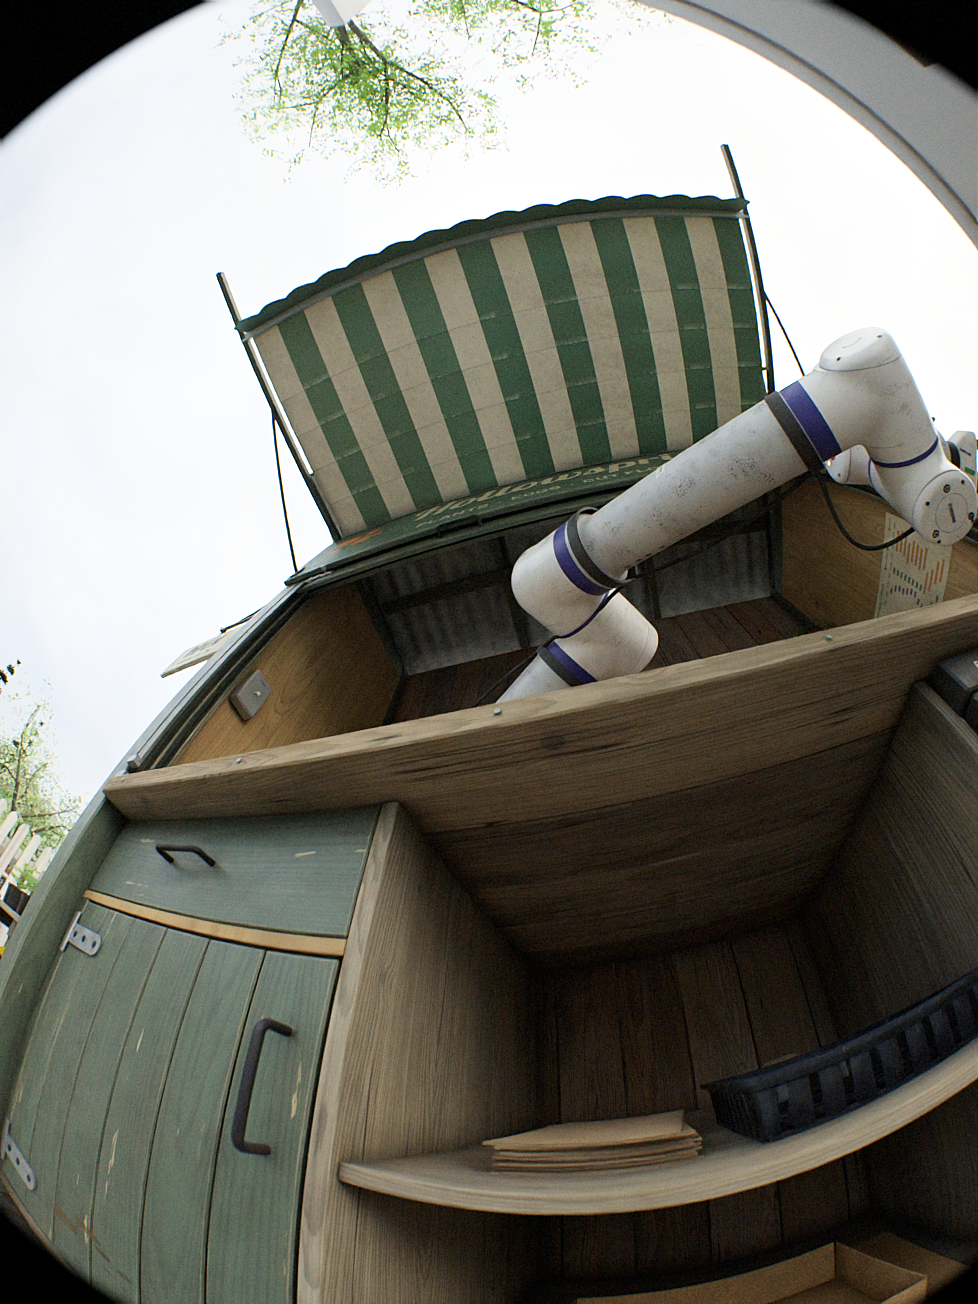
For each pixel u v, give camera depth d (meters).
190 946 0.295
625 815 0.434
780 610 1.613
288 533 1.245
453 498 1.529
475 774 0.396
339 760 0.389
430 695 1.790
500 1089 0.409
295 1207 0.094
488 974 0.515
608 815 0.433
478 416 1.312
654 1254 0.195
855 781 0.422
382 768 0.394
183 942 0.300
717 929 0.663
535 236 0.853
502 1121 0.372
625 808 0.427
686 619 1.750
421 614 1.922
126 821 0.505
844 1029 0.424
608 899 0.552
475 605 1.893
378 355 1.119
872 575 0.964
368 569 1.211
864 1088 0.131
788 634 1.466
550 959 0.711
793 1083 0.161
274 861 0.381
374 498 1.503
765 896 0.592
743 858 0.504
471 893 0.538
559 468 1.461
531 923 0.599
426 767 0.391
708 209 0.711
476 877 0.511
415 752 0.380
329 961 0.276
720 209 0.700
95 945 0.286
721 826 0.455
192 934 0.323
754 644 1.479
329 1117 0.163
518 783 0.403
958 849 0.254
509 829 0.447
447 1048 0.337
